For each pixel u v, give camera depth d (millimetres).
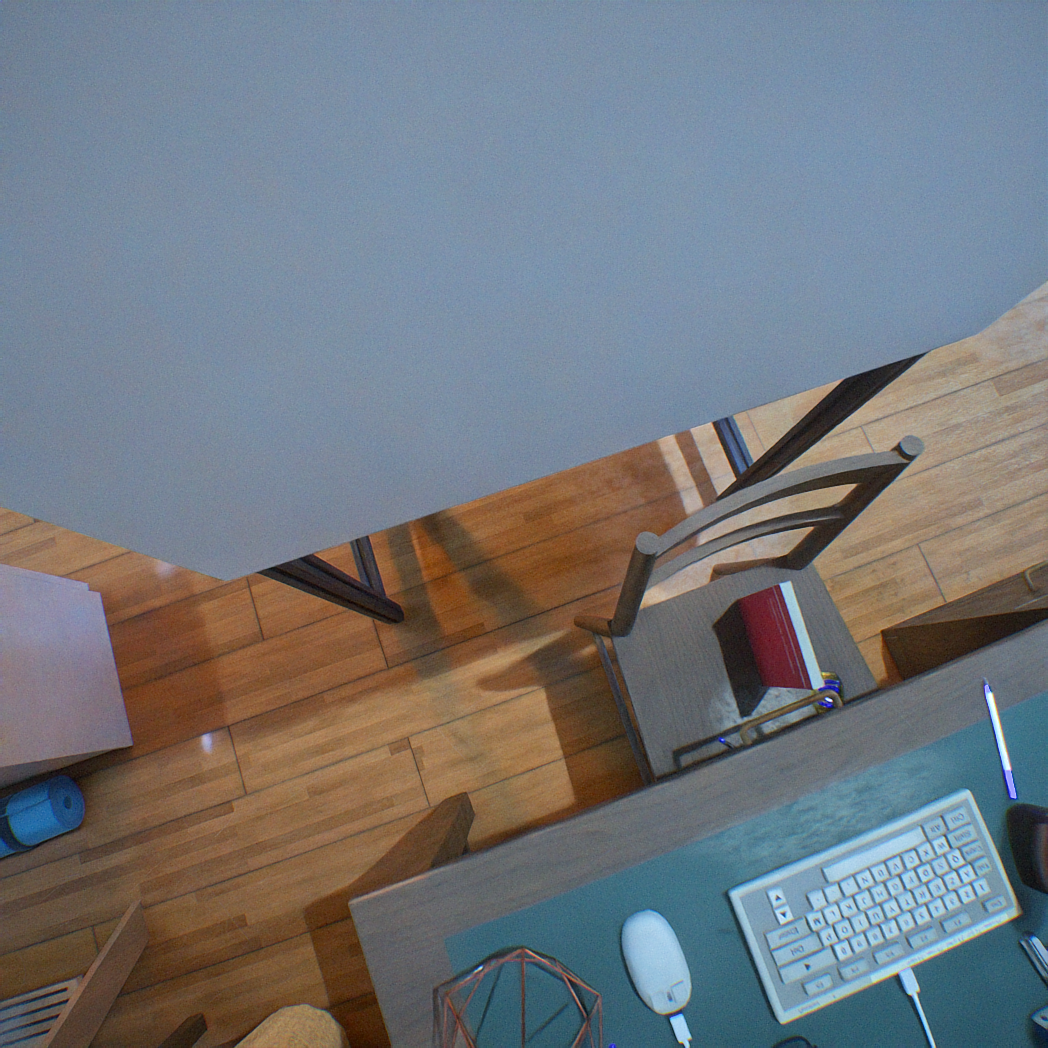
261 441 423
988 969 726
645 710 1085
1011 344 1716
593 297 389
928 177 377
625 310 417
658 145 281
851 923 725
